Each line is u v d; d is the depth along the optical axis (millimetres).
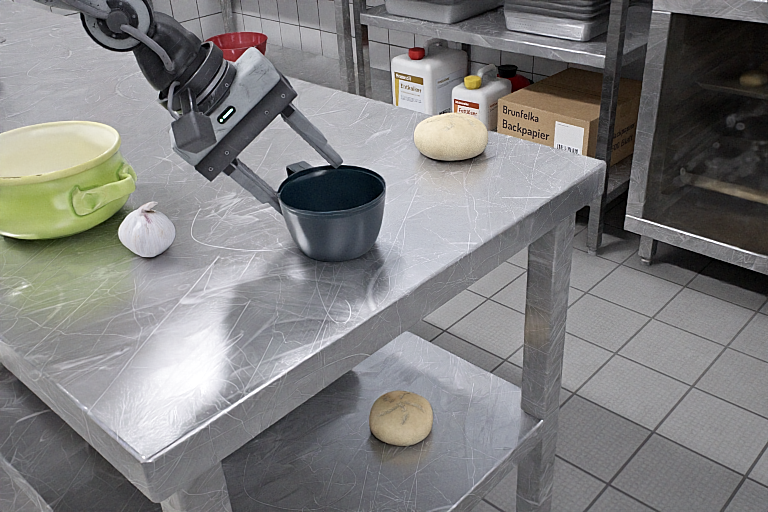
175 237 757
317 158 909
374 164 886
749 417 1736
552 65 2893
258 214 791
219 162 676
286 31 3877
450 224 752
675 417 1747
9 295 680
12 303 668
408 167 874
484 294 2214
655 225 2137
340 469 964
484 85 2569
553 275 902
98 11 579
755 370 1873
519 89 2788
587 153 2308
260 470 969
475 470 951
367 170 731
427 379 1104
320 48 3754
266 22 3958
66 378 575
